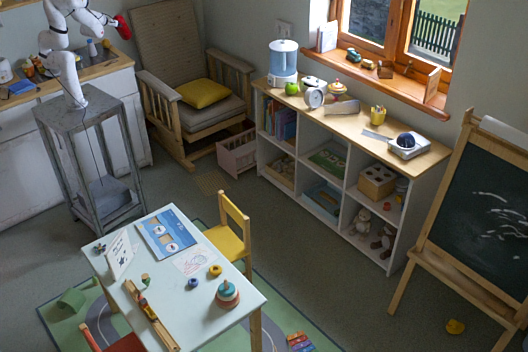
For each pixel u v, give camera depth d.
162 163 3.474
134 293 1.899
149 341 1.735
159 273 1.998
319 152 2.846
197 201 3.129
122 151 3.193
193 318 1.816
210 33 3.691
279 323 2.366
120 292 1.919
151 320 1.779
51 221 2.995
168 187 3.251
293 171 3.205
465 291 1.924
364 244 2.712
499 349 1.915
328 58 2.719
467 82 2.055
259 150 3.186
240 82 3.642
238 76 3.438
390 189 2.507
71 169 2.993
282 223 2.949
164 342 1.718
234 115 3.368
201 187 3.243
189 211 3.052
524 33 1.744
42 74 2.789
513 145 1.711
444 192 1.947
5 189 2.754
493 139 1.767
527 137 1.616
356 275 2.608
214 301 1.879
